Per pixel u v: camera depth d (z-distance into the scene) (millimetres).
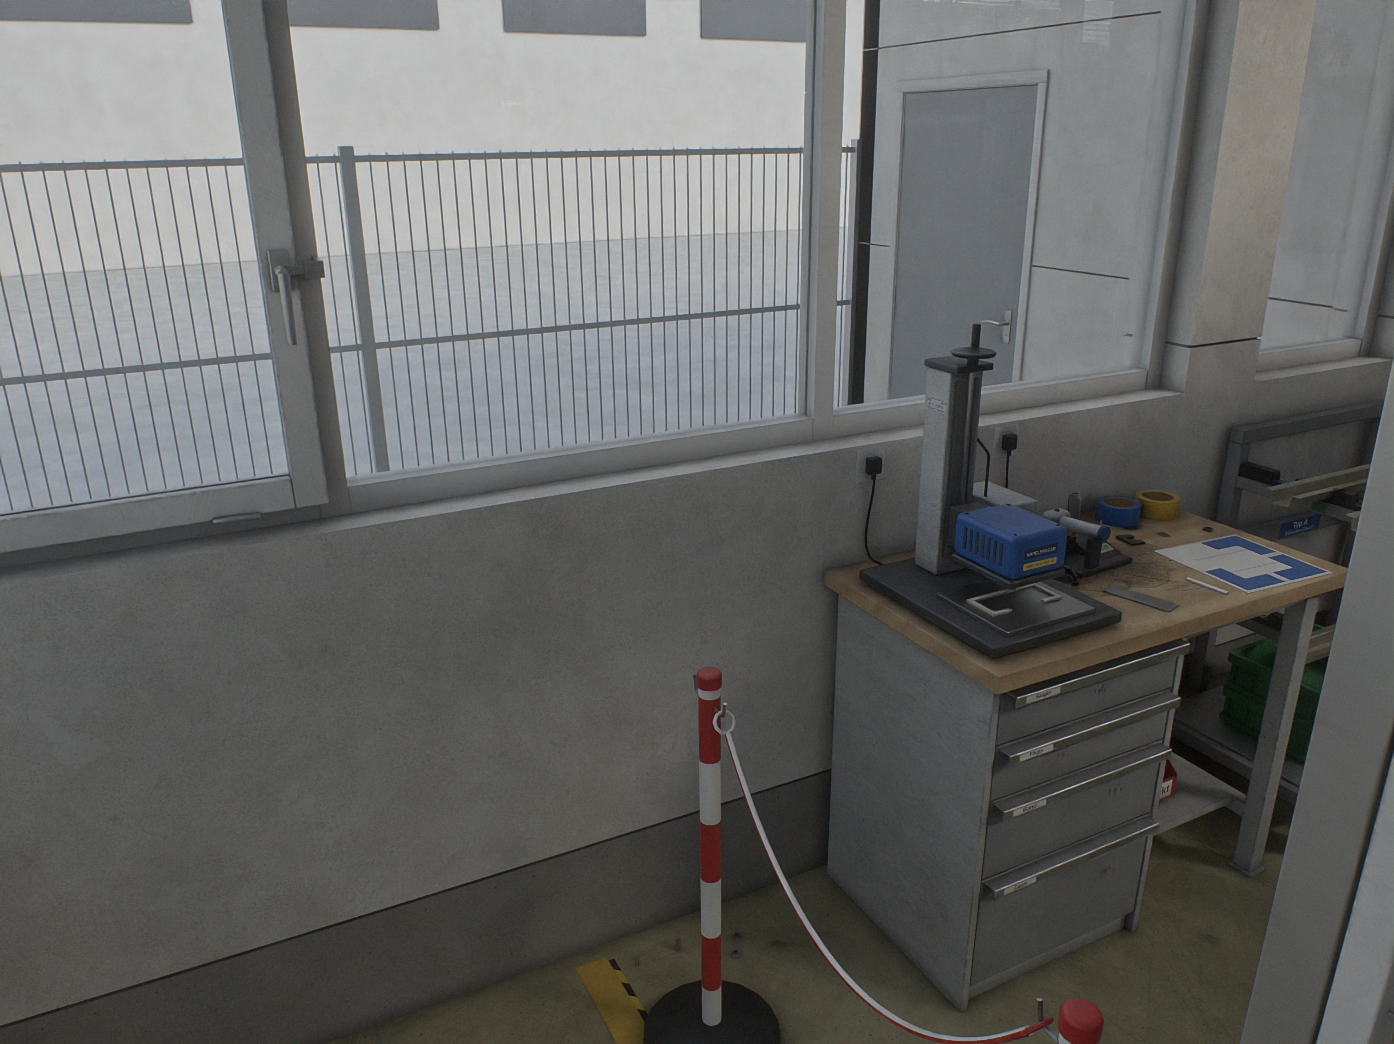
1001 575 2118
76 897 1916
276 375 1837
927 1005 2342
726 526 2328
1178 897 2663
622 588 2254
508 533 2093
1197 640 3228
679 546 2288
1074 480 2797
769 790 2631
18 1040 1946
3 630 1727
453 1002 2366
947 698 2177
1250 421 3067
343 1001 2248
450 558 2053
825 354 2412
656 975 2439
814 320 2379
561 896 2432
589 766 2356
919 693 2264
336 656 2007
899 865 2447
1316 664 3144
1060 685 2078
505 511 2076
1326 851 847
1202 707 3156
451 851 2258
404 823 2185
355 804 2120
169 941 2026
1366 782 807
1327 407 3223
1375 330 3355
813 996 2373
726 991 2331
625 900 2525
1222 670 3392
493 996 2383
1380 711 788
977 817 2151
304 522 1978
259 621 1919
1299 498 2668
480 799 2252
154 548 1858
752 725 2540
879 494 2502
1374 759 798
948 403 2212
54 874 1885
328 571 1950
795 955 2494
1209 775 2846
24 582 1720
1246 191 2766
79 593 1764
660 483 2218
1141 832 2374
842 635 2508
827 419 2470
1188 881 2720
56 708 1802
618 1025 2299
